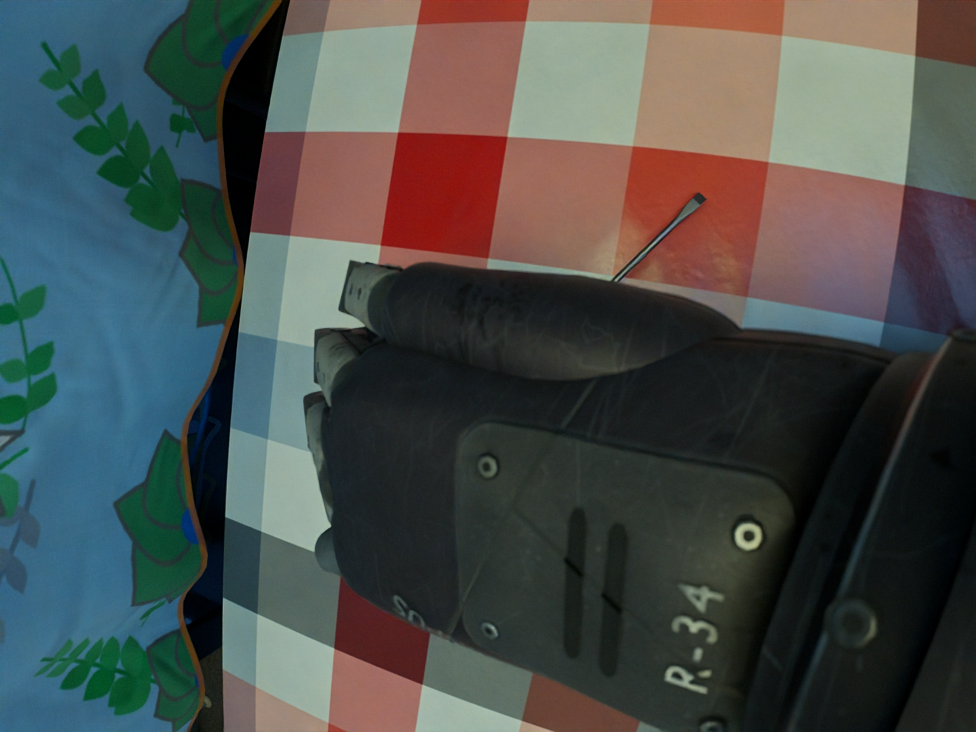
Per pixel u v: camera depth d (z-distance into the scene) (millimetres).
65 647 202
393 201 227
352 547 89
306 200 242
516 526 64
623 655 57
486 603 70
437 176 220
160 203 215
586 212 202
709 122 184
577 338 66
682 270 192
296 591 262
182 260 221
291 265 247
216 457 637
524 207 209
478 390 72
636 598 54
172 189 223
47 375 178
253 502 266
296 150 242
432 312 77
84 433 212
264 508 264
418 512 76
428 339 78
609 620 57
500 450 66
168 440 266
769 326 184
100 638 230
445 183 219
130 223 197
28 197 157
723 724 51
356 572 90
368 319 93
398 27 220
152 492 256
